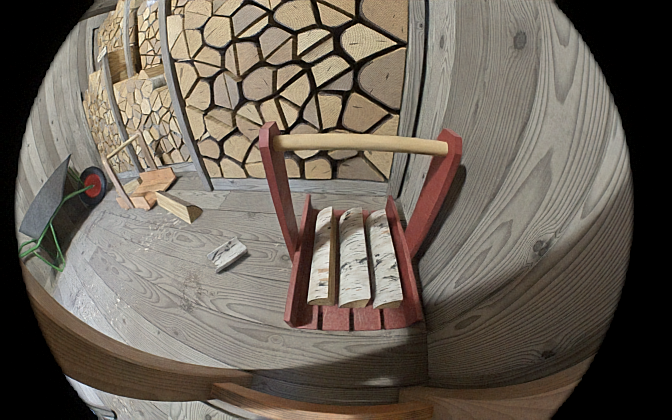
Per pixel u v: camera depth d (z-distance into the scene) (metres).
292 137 0.286
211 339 0.372
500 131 0.190
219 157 0.788
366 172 0.722
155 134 0.851
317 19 0.412
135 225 0.693
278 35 0.402
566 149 0.071
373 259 0.497
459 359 0.214
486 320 0.188
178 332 0.366
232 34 0.387
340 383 0.308
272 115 0.585
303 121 0.626
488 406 0.055
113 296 0.381
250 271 0.544
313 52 0.440
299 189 0.820
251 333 0.401
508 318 0.143
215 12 0.307
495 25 0.104
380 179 0.735
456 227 0.337
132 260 0.531
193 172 1.046
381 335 0.393
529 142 0.133
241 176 0.794
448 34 0.247
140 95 0.643
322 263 0.459
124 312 0.352
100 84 0.468
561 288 0.069
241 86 0.536
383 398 0.267
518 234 0.162
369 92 0.508
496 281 0.192
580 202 0.059
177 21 0.291
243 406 0.154
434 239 0.438
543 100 0.087
